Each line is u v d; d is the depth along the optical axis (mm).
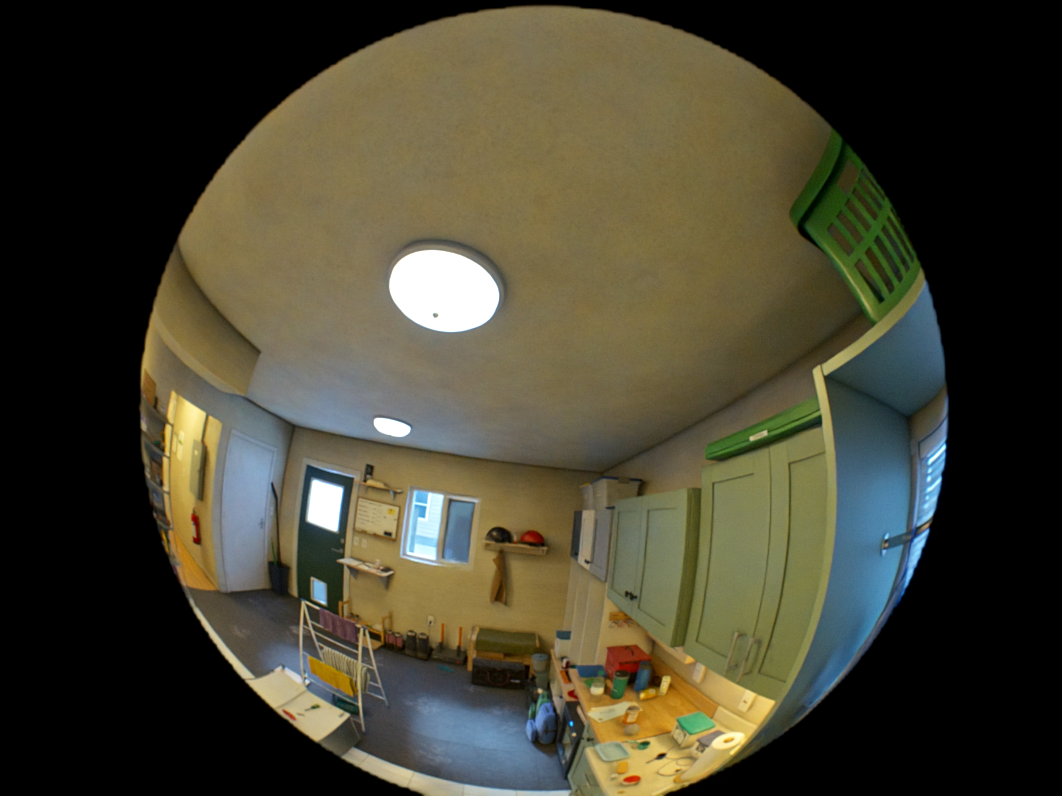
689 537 963
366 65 136
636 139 362
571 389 1418
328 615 1329
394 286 706
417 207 540
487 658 2574
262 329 1022
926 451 213
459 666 2489
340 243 618
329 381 1632
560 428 2046
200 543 1436
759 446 730
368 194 485
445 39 138
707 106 246
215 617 713
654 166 409
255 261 597
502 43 176
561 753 1004
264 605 1906
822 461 483
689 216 500
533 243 642
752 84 130
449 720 1403
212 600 954
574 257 672
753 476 740
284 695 468
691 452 1696
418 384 1546
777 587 509
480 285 709
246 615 1377
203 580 1107
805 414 522
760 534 644
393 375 1459
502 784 595
